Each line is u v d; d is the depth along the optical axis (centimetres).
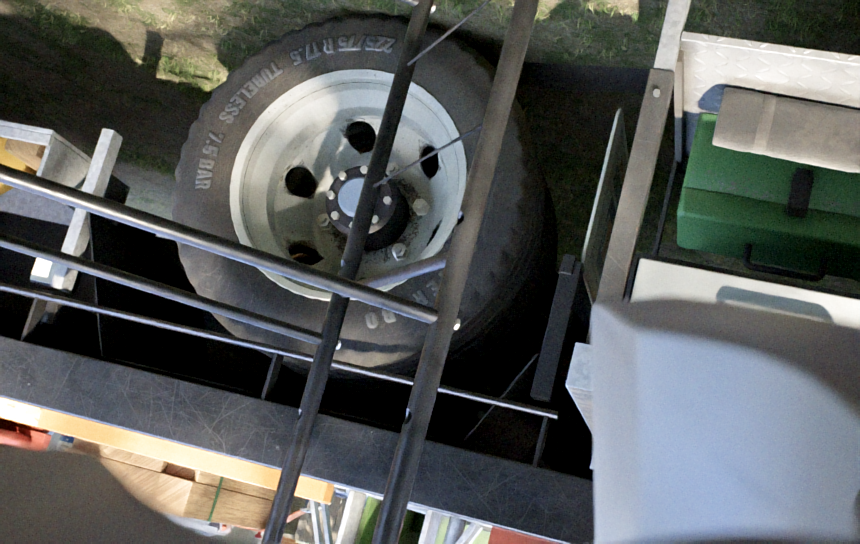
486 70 238.6
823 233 179.2
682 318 13.9
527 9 142.3
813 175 181.9
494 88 140.6
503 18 236.1
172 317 282.6
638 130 163.8
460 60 239.8
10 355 236.5
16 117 414.4
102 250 251.8
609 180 241.6
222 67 305.2
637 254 159.4
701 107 187.4
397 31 244.6
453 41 241.9
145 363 260.6
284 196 256.8
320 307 232.4
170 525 9.1
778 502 11.8
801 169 181.8
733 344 12.1
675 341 13.0
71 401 231.1
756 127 172.4
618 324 14.5
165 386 227.8
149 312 269.4
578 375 155.1
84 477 10.6
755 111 172.3
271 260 127.7
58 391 232.2
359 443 216.9
